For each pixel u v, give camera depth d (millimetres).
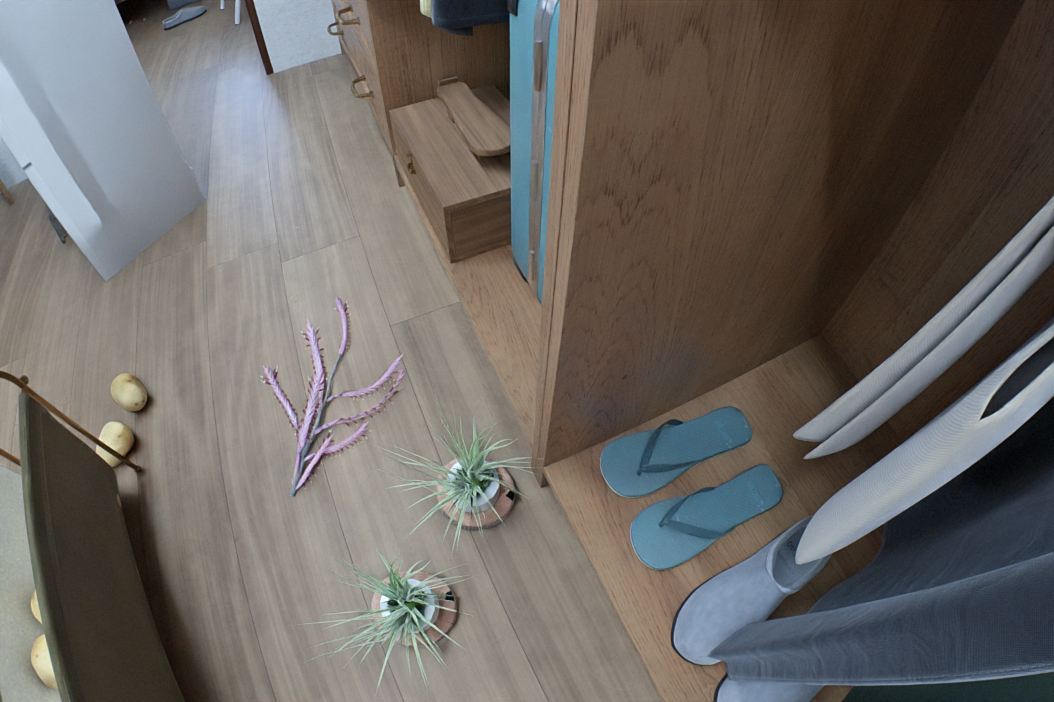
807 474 694
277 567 701
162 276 1054
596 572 625
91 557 493
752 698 474
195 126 1453
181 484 769
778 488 669
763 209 422
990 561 259
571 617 673
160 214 1105
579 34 238
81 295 1024
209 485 772
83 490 558
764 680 386
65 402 848
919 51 327
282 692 587
